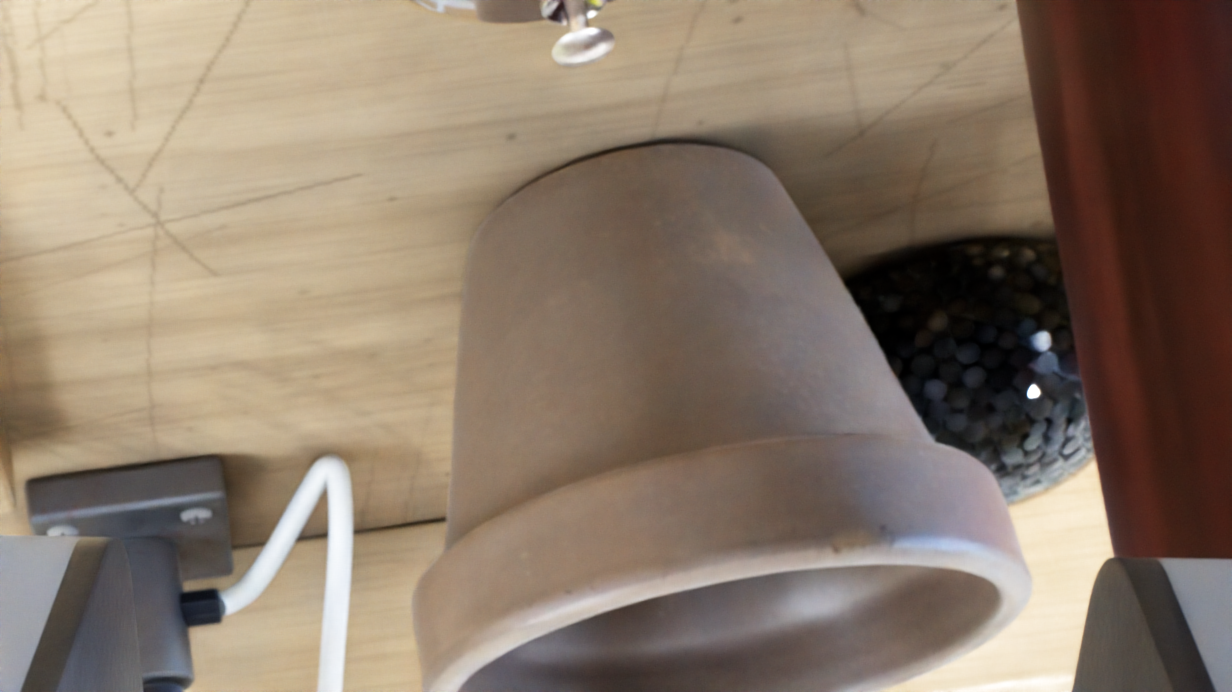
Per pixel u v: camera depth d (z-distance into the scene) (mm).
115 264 440
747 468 369
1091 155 281
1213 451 252
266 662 589
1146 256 267
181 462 537
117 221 424
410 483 574
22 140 392
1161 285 263
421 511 595
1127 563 97
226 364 491
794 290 402
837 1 384
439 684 406
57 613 99
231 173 412
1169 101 265
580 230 412
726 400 384
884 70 408
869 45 399
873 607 449
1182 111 262
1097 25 281
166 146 400
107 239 430
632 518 371
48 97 380
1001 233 479
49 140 393
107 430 517
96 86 379
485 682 444
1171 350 261
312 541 600
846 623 454
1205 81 259
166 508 536
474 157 418
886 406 394
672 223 406
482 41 381
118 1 356
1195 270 257
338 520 544
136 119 390
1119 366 273
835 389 389
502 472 402
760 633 464
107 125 391
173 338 475
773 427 380
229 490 563
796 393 386
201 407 512
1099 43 280
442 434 546
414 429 540
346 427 534
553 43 384
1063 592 586
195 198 419
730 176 417
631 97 405
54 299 451
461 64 387
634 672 466
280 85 386
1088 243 283
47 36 363
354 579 596
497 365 414
